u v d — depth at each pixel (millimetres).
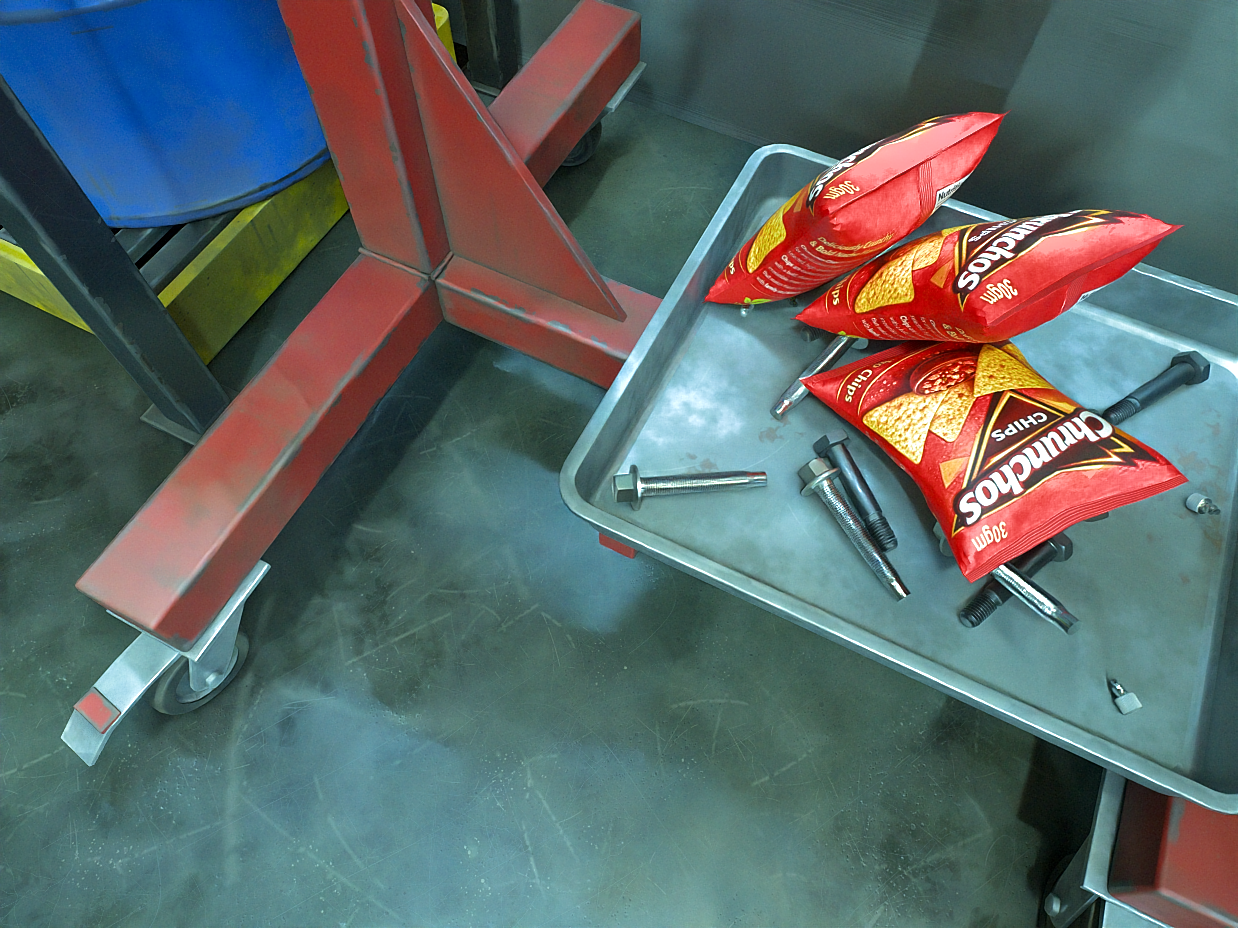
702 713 610
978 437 453
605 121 919
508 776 588
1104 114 714
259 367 754
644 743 600
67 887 551
